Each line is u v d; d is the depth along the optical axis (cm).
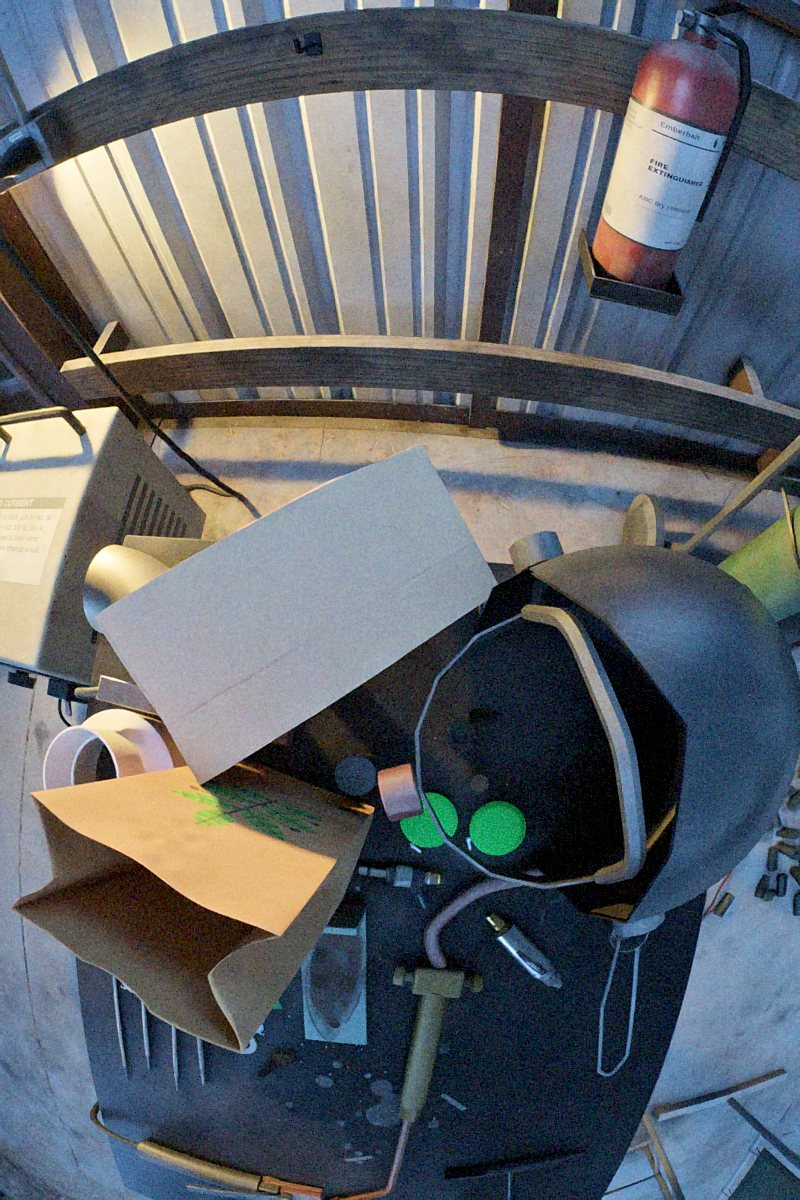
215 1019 15.4
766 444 102.5
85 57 32.4
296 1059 34.0
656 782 39.8
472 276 94.8
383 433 149.0
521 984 36.6
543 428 145.5
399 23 30.4
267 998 17.7
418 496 36.8
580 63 33.2
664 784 38.0
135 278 94.1
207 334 116.1
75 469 76.7
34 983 96.4
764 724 17.4
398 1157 28.0
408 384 106.3
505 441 147.3
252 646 31.5
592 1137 28.8
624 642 19.0
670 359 109.0
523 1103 31.6
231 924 25.9
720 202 61.2
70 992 97.1
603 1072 32.1
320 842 27.5
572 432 145.0
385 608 35.1
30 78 31.0
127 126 41.4
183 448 150.4
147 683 29.2
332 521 34.1
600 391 99.4
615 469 144.1
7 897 106.0
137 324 110.0
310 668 32.8
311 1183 26.9
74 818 17.2
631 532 126.5
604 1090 31.4
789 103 26.2
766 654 18.5
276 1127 30.4
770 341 91.0
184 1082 32.0
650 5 26.8
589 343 109.0
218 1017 15.6
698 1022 92.7
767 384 108.7
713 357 102.6
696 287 83.9
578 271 89.6
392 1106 32.0
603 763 42.8
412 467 36.8
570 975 36.6
